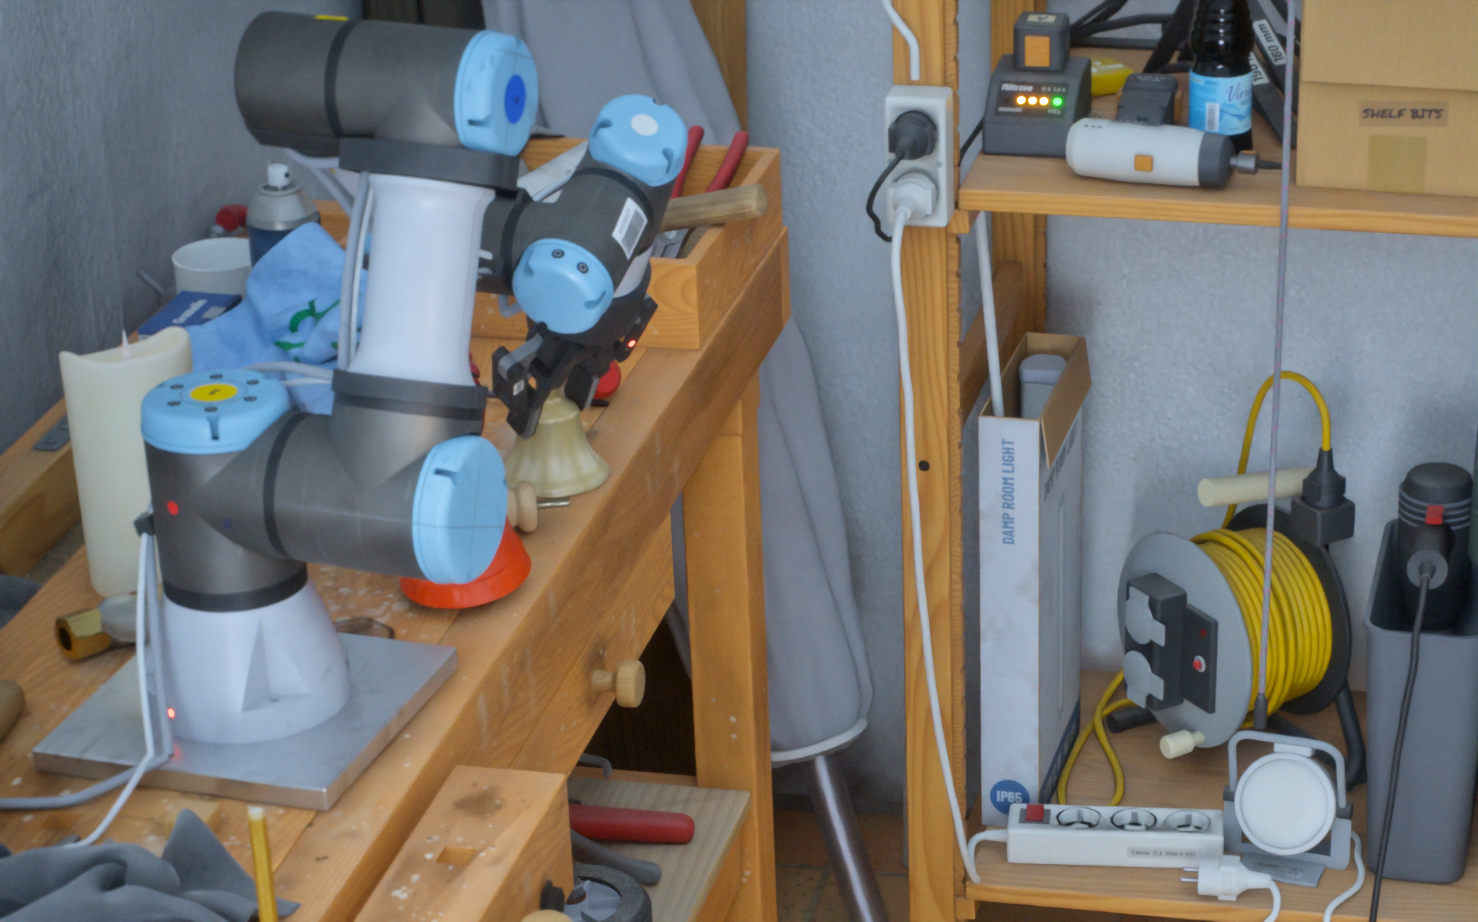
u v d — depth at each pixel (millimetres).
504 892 2021
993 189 2962
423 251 2036
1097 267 3527
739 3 3428
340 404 2051
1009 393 3303
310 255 2615
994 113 3033
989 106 3039
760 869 3106
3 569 2458
